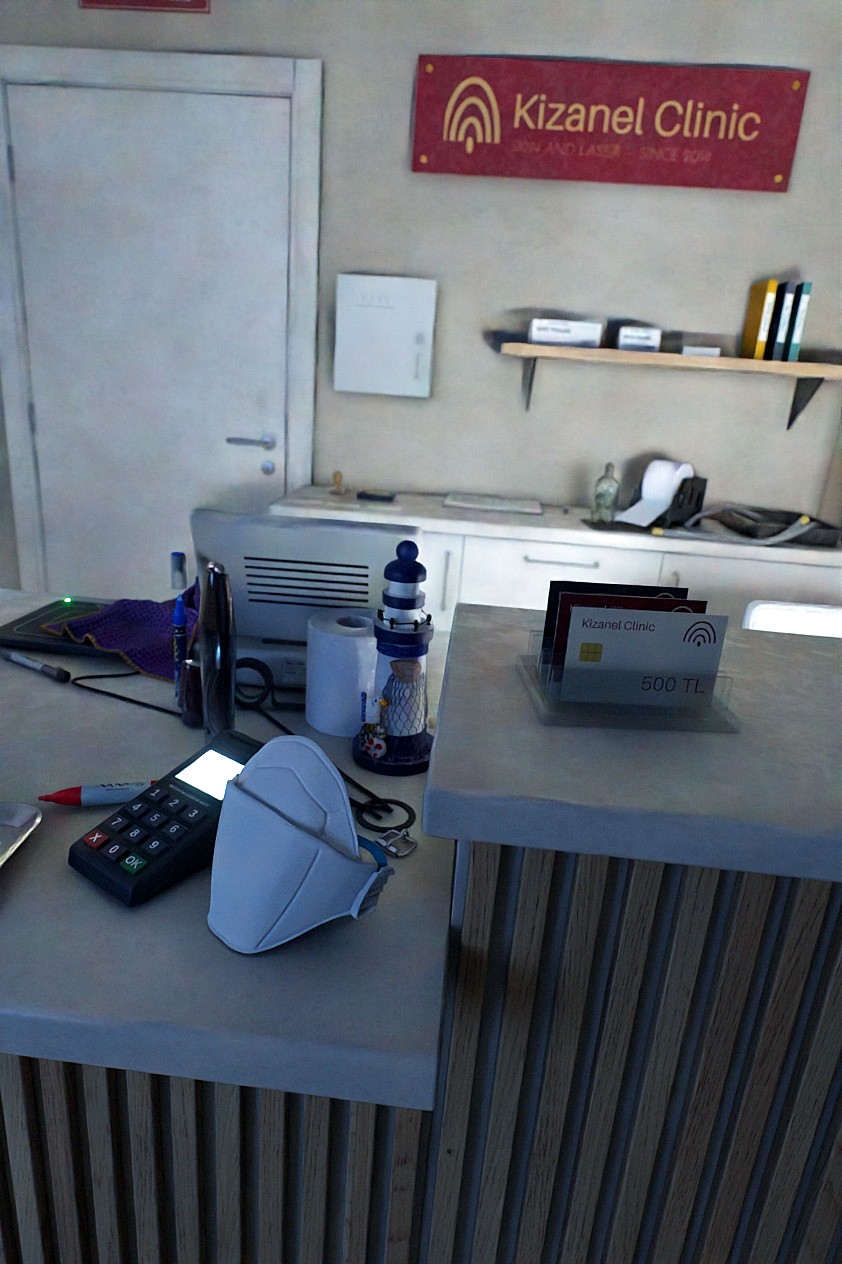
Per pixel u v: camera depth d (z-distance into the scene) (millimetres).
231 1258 650
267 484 2614
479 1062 580
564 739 388
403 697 733
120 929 515
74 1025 446
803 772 372
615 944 529
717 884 498
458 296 2383
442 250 2347
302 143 2281
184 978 478
